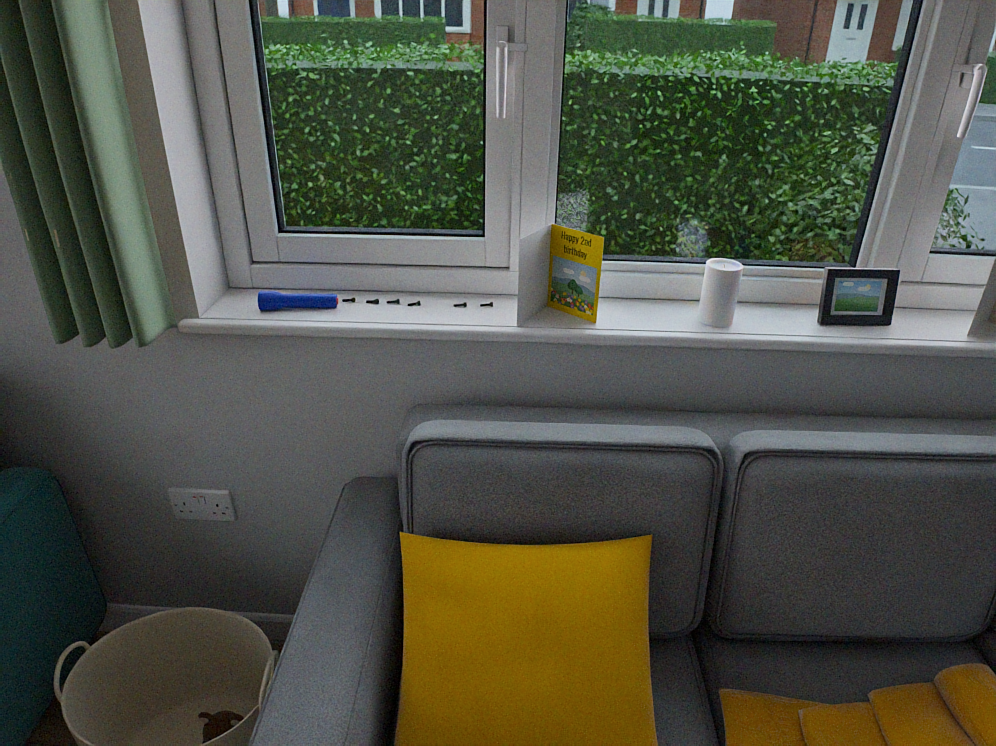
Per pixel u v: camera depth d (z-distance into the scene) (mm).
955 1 1101
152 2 1053
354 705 932
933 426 1237
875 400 1320
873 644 1214
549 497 1097
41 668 1324
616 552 1064
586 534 1124
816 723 1033
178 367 1333
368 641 1030
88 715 1319
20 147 1001
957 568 1125
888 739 1012
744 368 1295
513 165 1269
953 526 1096
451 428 1129
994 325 1317
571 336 1243
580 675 955
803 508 1090
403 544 1094
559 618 987
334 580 1120
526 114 1223
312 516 1512
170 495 1486
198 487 1483
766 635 1208
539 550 1063
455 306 1339
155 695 1491
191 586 1639
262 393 1357
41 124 980
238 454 1434
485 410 1262
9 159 986
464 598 1009
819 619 1164
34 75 955
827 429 1223
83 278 1100
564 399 1341
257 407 1374
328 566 1149
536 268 1266
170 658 1476
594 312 1276
